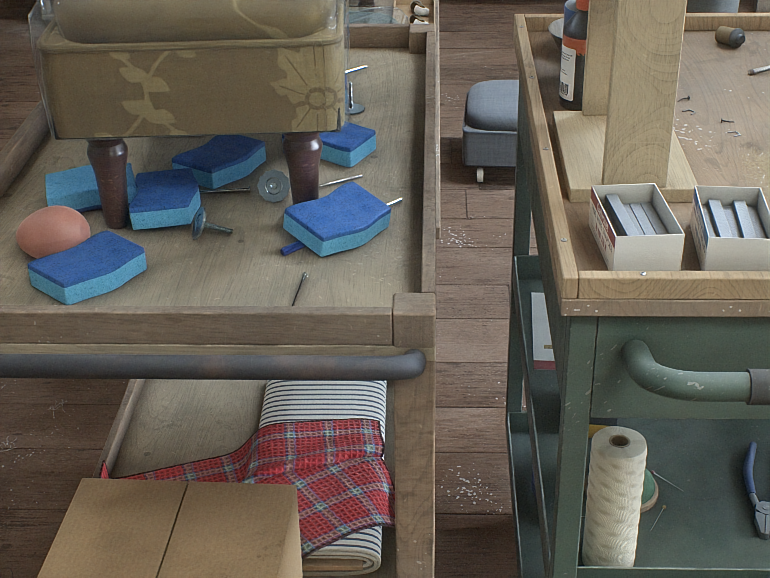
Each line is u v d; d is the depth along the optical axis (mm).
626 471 1233
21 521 2110
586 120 1378
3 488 2190
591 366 1109
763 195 1142
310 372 1039
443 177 3320
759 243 1068
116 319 1120
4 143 3578
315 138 1296
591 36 1344
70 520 1499
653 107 1178
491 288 2788
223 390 2098
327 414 1947
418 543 1243
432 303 1121
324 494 1769
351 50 1851
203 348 1133
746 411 1128
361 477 1805
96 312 1118
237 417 2029
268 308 1118
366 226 1283
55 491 2180
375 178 1445
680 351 1097
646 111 1180
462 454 2254
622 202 1177
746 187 1158
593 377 1115
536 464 1430
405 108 1639
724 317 1078
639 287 1054
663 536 1364
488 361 2523
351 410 1956
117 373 1046
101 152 1286
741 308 1061
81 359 1048
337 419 1930
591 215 1173
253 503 1521
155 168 1481
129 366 1044
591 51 1352
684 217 1197
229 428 2002
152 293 1215
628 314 1068
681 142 1359
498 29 4430
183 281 1236
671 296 1058
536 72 1564
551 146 1355
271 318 1113
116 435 1933
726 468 1468
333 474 1809
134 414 2041
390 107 1643
